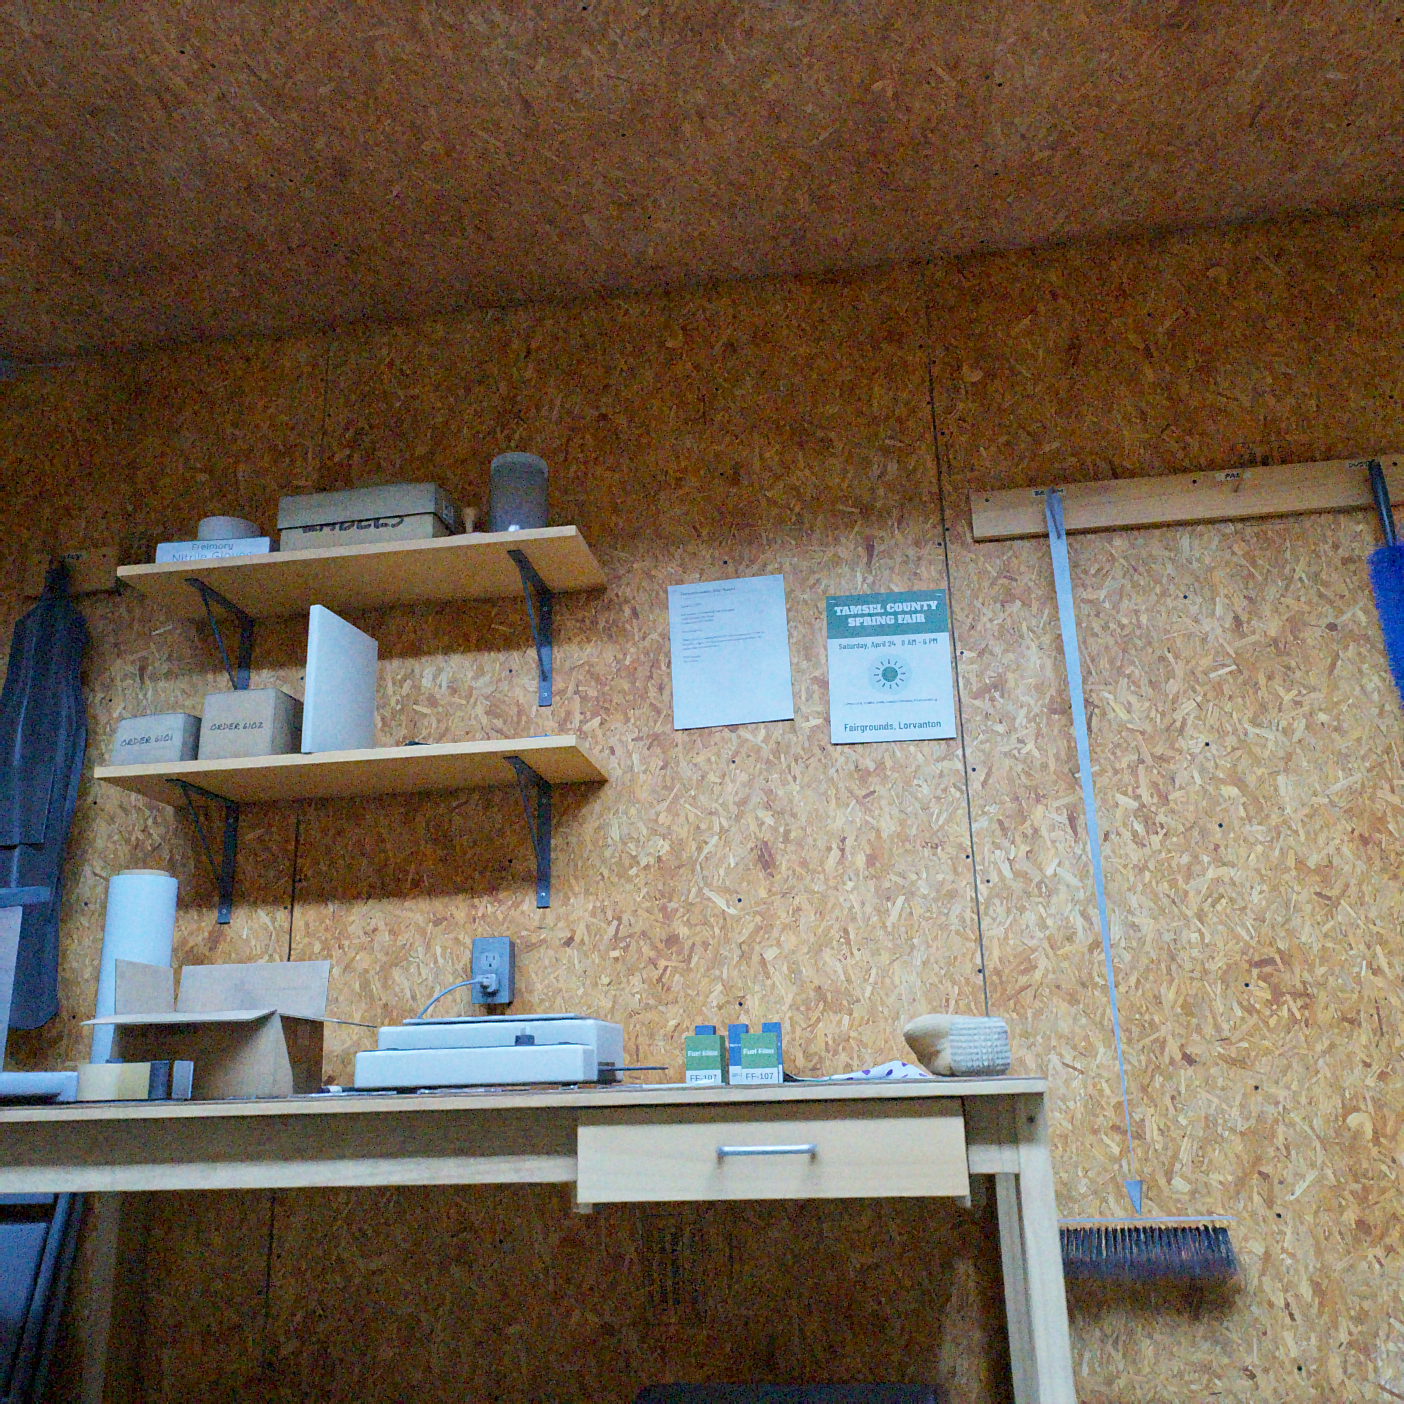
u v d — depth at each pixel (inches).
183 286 98.23
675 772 89.10
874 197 90.70
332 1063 86.86
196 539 100.19
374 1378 80.77
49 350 106.04
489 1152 61.70
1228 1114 77.83
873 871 85.15
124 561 100.60
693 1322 78.96
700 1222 80.54
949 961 82.80
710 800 88.17
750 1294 78.93
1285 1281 74.88
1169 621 86.97
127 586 99.91
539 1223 81.95
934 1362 76.39
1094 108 82.94
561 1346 79.69
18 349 105.77
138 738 86.15
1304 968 79.53
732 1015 83.85
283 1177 62.81
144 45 75.70
